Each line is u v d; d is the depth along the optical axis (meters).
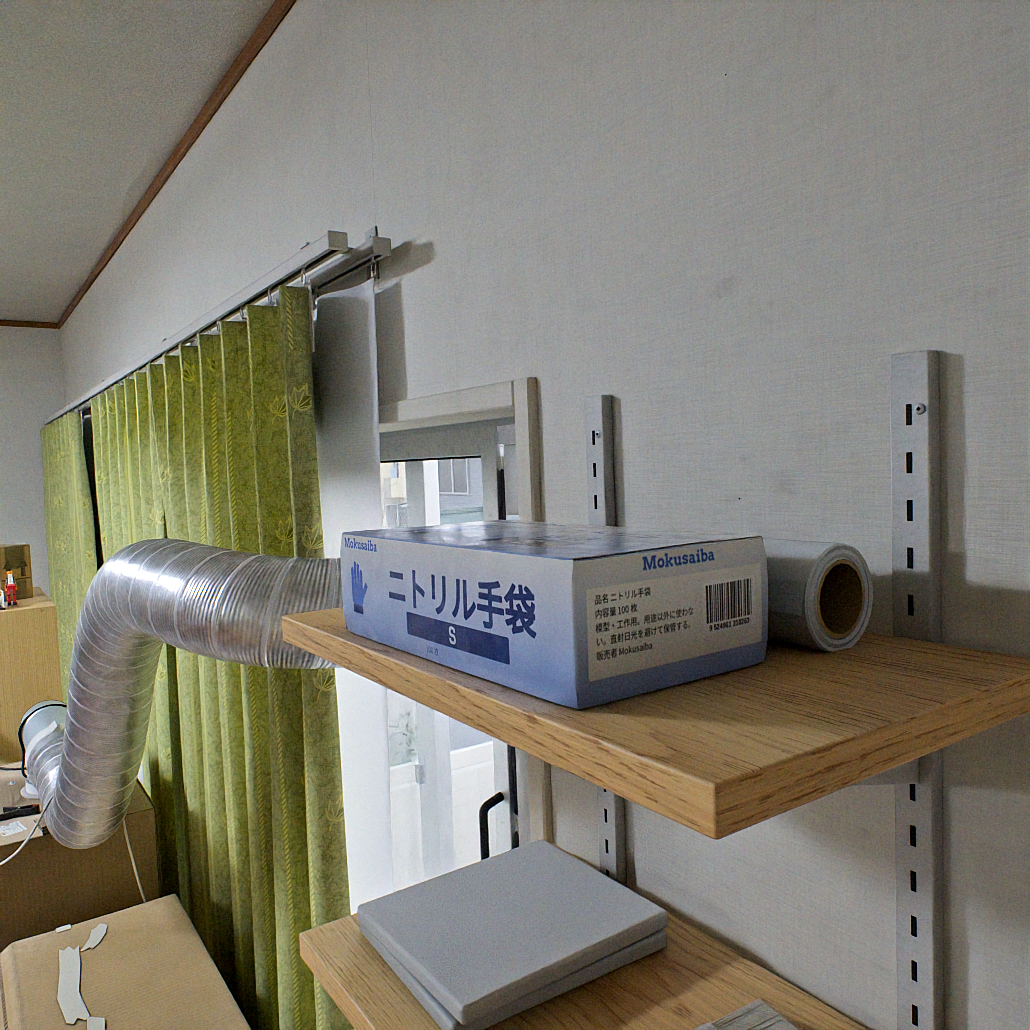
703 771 0.266
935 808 0.439
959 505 0.427
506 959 0.516
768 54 0.504
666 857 0.625
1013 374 0.401
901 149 0.440
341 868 0.977
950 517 0.431
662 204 0.585
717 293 0.549
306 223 1.137
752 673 0.382
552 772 0.740
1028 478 0.399
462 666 0.402
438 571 0.414
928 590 0.432
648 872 0.643
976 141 0.408
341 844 0.976
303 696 0.968
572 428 0.685
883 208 0.450
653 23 0.581
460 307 0.818
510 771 0.964
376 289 0.971
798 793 0.277
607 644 0.339
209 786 1.370
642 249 0.604
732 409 0.545
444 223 0.833
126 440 1.883
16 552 2.133
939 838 0.442
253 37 1.230
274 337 1.057
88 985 1.143
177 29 1.217
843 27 0.463
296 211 1.165
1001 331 0.404
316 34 1.067
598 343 0.651
